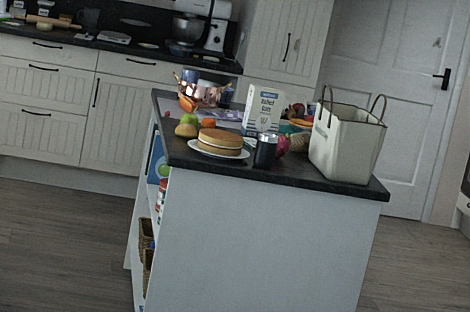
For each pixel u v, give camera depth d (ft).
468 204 23.164
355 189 13.016
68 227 18.682
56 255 17.201
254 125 14.589
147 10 21.971
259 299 13.302
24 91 20.165
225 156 12.949
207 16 21.102
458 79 23.233
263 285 13.260
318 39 20.624
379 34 22.821
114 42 20.507
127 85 20.389
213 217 12.949
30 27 20.272
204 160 12.774
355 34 22.744
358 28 22.718
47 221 18.755
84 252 17.620
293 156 13.980
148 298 13.115
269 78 20.703
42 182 20.901
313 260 13.258
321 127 13.519
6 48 19.909
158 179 16.064
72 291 15.863
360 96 23.125
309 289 13.353
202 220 12.941
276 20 20.425
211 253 13.065
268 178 12.840
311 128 15.442
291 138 14.214
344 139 12.938
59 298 15.493
